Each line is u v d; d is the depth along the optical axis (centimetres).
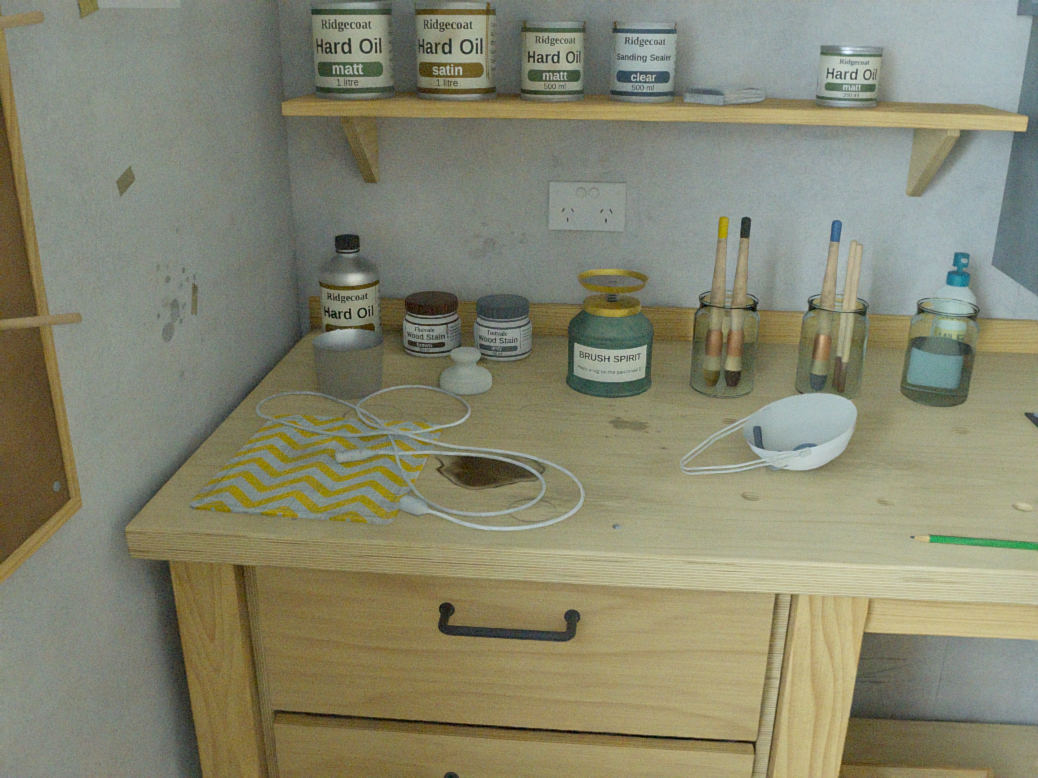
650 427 118.4
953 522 96.6
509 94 138.0
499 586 98.1
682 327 148.8
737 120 122.6
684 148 140.9
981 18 130.9
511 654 101.0
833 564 89.4
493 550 91.8
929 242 142.6
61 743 87.7
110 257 94.0
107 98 91.9
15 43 76.8
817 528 95.4
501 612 99.2
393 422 118.4
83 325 89.5
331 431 115.7
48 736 85.5
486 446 112.9
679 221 144.8
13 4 76.2
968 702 171.0
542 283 150.0
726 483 104.5
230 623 102.5
